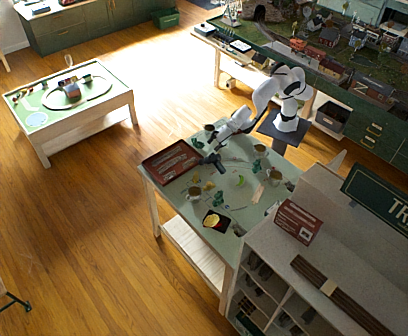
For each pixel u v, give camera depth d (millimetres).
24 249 2469
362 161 3198
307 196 1296
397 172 3101
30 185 2916
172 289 2281
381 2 4361
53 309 2160
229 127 1977
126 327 2097
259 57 2866
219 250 1589
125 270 2373
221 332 2087
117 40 4922
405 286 1106
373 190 1086
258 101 1894
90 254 2457
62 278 2318
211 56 4625
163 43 4876
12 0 4345
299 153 3263
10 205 2756
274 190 1860
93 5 4564
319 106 3418
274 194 1839
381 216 1111
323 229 1310
